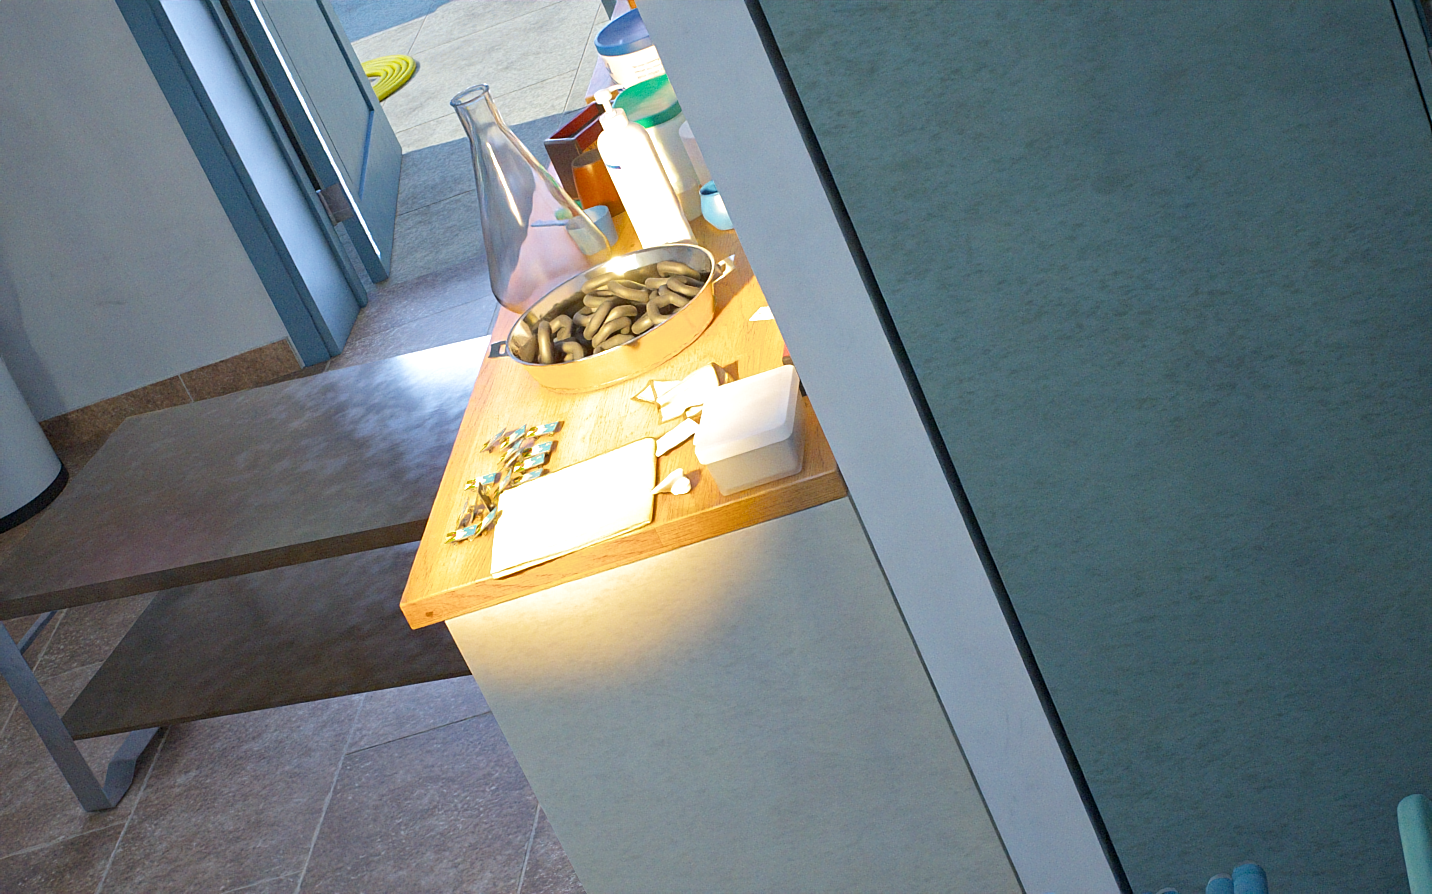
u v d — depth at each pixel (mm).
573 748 3389
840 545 3228
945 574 3187
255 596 5236
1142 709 3251
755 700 3335
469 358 5023
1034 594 3192
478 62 8008
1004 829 3342
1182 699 3240
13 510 6416
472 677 5021
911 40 2900
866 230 3002
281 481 4886
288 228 6477
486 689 3360
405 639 4865
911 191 2977
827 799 3392
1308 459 3084
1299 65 2878
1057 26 2880
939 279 3022
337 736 5029
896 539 3172
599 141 3810
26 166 6397
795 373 3283
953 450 3116
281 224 6446
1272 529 3128
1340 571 3145
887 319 3092
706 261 3702
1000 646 3225
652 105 4045
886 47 2906
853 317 3049
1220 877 2685
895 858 3424
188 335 6562
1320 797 3286
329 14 7334
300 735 5085
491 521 3376
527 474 3453
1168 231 2974
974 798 3374
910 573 3191
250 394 5279
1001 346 3052
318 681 4858
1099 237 2984
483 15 8372
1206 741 3264
